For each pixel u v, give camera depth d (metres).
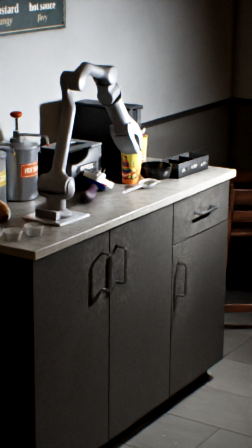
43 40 3.986
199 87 5.080
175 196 3.844
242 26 5.267
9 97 3.868
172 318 4.018
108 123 4.034
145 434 4.006
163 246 3.870
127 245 3.652
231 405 4.252
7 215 3.491
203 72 5.090
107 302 3.599
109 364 3.676
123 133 3.787
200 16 4.979
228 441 3.957
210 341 4.331
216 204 4.182
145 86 4.659
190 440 3.962
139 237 3.713
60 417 3.463
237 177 5.145
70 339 3.440
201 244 4.126
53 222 3.439
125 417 3.830
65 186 3.448
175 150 4.978
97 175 3.824
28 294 3.239
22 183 3.708
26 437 3.375
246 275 5.577
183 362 4.154
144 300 3.814
